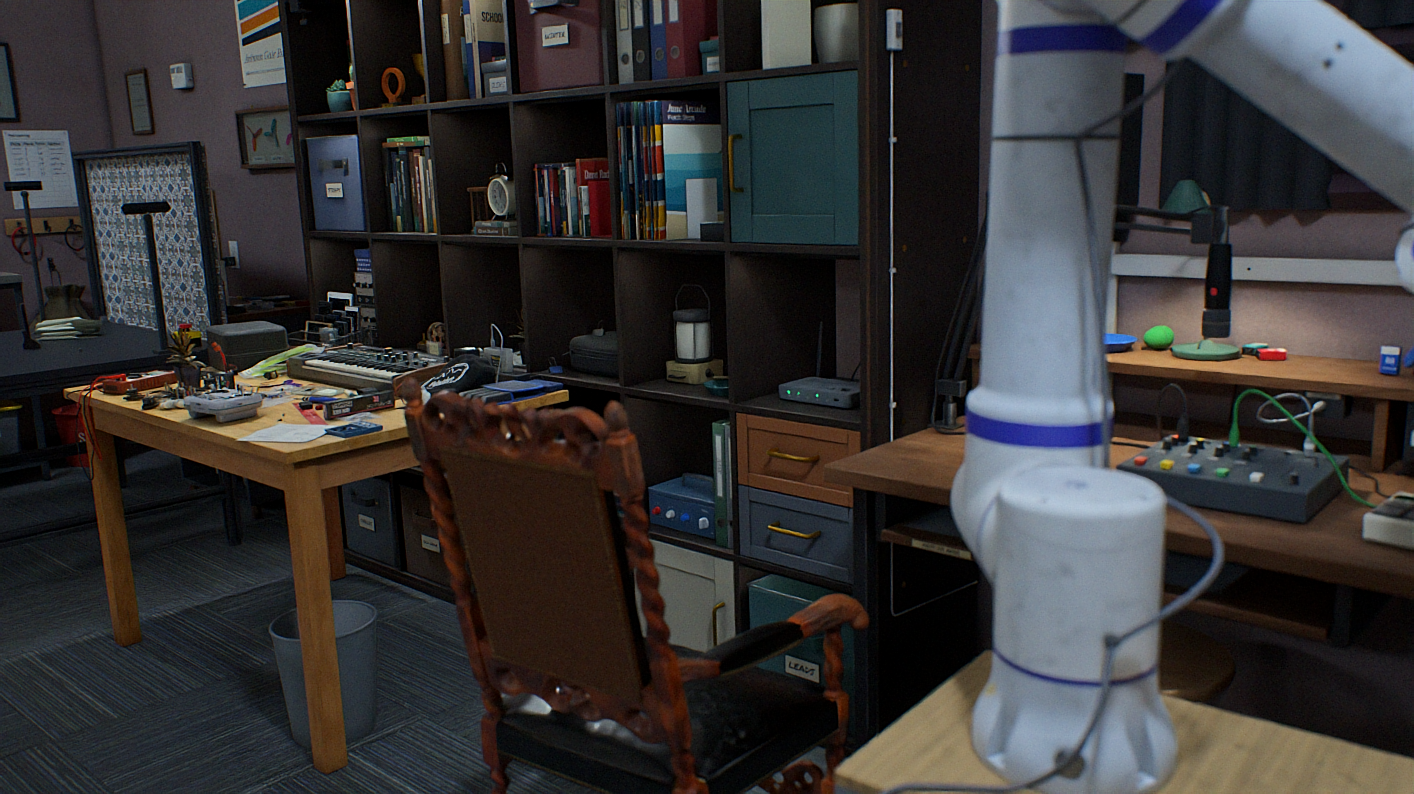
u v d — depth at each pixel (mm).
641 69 2572
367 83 3331
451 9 3049
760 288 2548
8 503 4689
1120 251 2321
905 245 2271
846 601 1865
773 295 2584
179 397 2871
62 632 3323
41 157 5325
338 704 2476
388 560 3653
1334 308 2077
